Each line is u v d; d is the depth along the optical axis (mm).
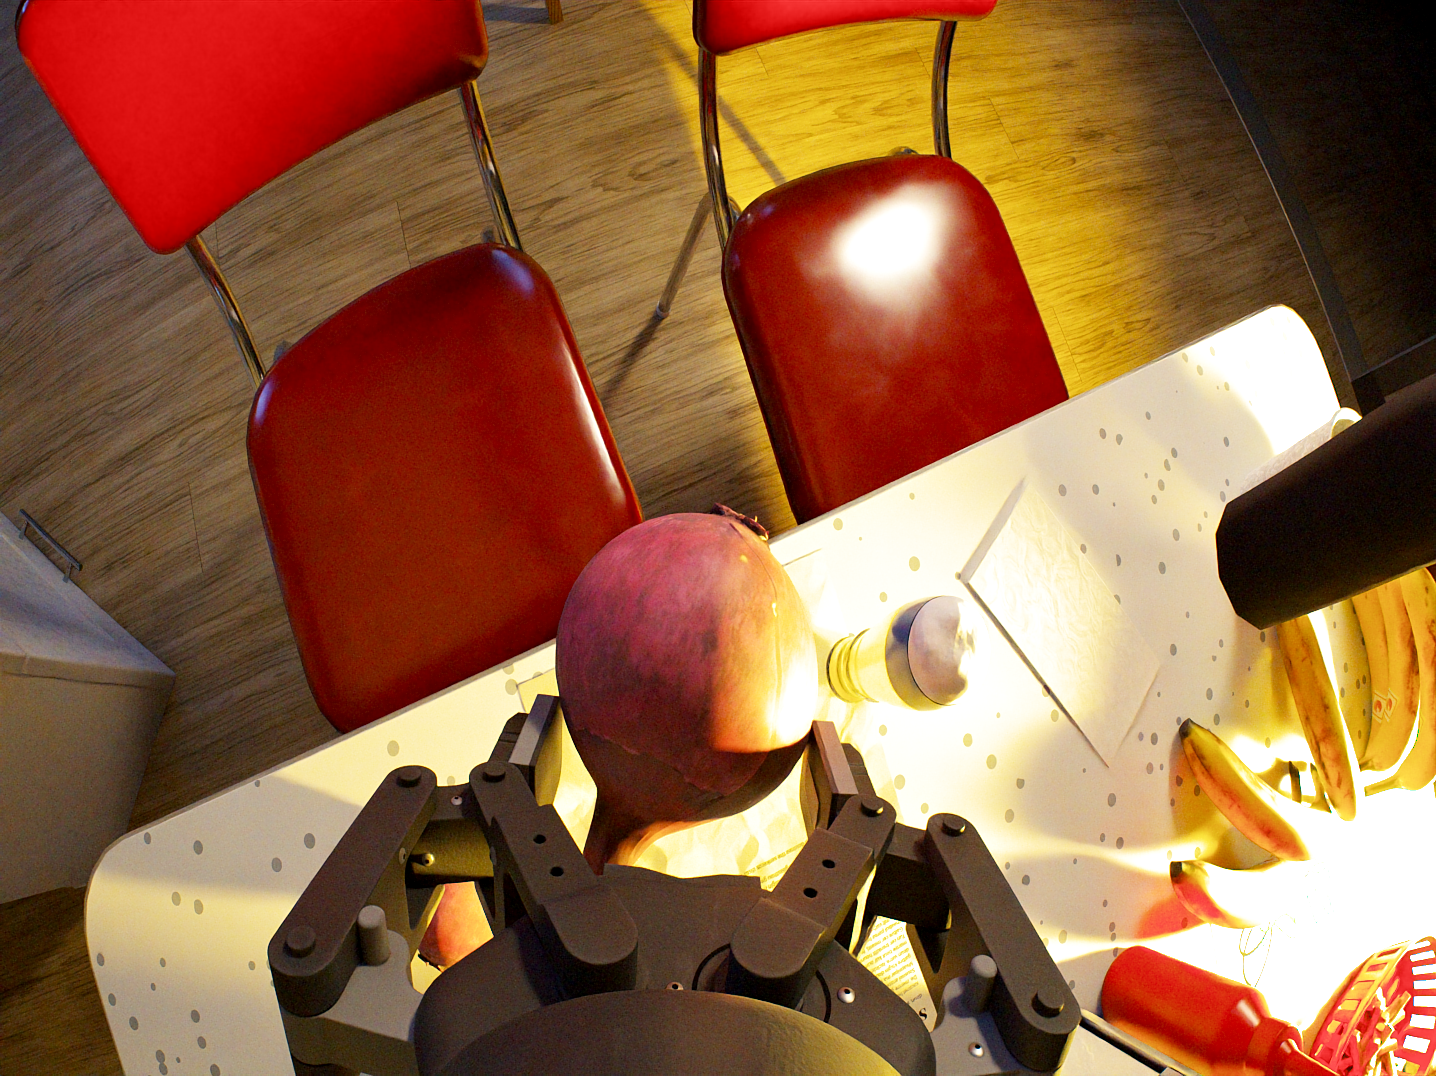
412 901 137
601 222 1287
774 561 183
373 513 678
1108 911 448
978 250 821
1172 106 1580
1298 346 561
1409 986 469
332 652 654
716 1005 67
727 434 1254
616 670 161
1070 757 461
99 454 1088
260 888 379
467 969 100
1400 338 1626
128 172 481
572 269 1265
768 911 108
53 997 917
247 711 1069
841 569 459
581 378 739
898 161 833
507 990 98
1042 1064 96
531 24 1342
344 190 1232
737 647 162
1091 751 464
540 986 100
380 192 1241
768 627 168
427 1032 90
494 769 148
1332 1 1908
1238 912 420
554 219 1276
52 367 1094
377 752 403
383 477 684
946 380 784
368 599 665
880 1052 94
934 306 797
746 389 1272
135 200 504
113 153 460
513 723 181
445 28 574
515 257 747
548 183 1286
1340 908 477
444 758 409
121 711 919
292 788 392
